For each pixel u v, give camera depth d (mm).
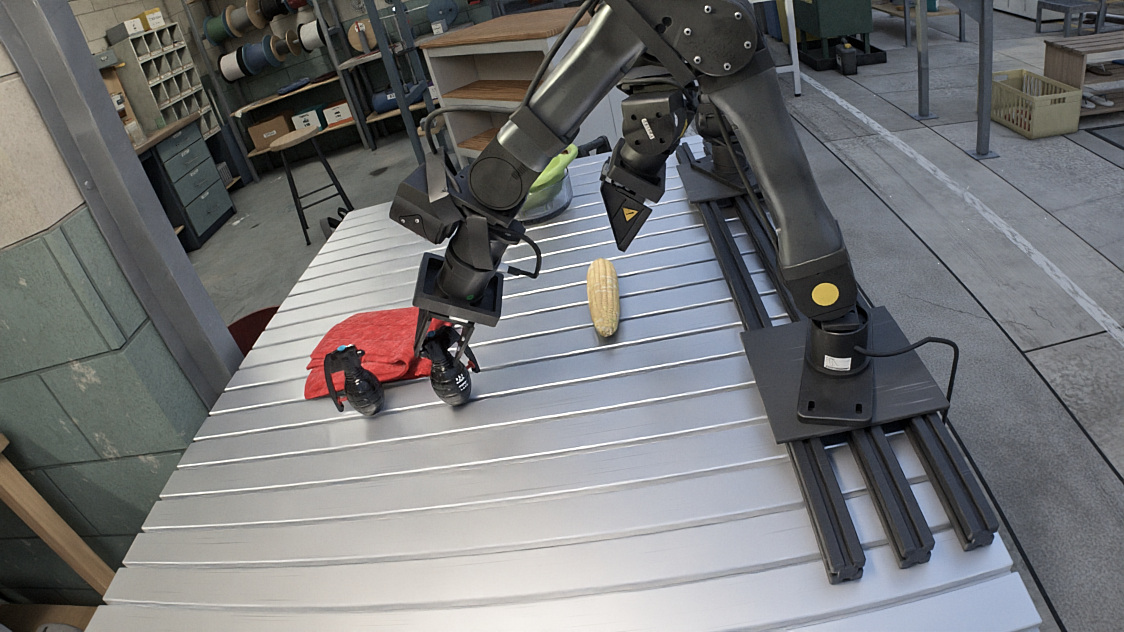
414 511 675
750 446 640
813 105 3738
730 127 1037
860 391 600
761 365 685
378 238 1372
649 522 592
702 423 685
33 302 822
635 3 449
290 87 5031
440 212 617
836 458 597
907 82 3823
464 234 640
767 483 595
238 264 3742
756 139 507
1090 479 1201
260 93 5388
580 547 586
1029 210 2209
